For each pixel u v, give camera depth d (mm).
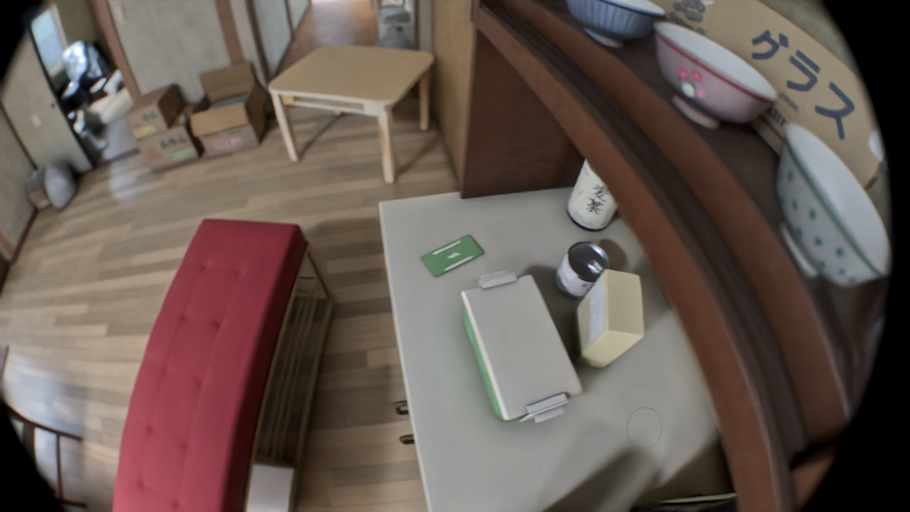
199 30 1623
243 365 755
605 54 207
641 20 247
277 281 919
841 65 99
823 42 134
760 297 115
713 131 212
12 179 1391
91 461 808
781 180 128
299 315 1394
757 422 88
